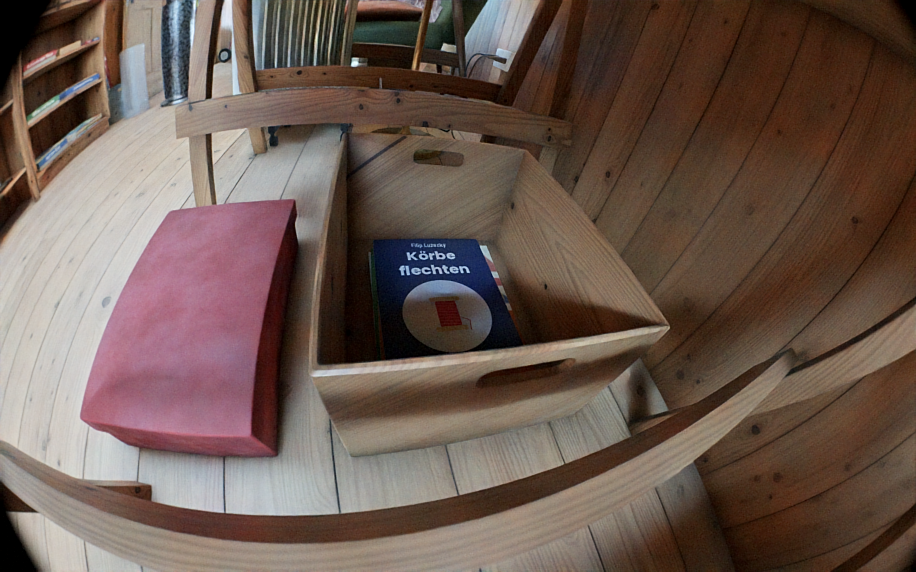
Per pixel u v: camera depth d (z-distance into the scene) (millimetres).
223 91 1237
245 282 321
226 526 75
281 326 388
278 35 524
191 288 288
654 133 458
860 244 159
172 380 212
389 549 77
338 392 184
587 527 311
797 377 190
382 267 462
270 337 318
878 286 137
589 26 540
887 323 94
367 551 74
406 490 307
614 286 340
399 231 572
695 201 405
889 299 121
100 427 142
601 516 97
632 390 481
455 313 436
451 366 194
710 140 355
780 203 267
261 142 704
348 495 284
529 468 358
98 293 294
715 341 386
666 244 473
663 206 469
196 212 377
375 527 93
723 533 304
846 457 148
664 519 325
